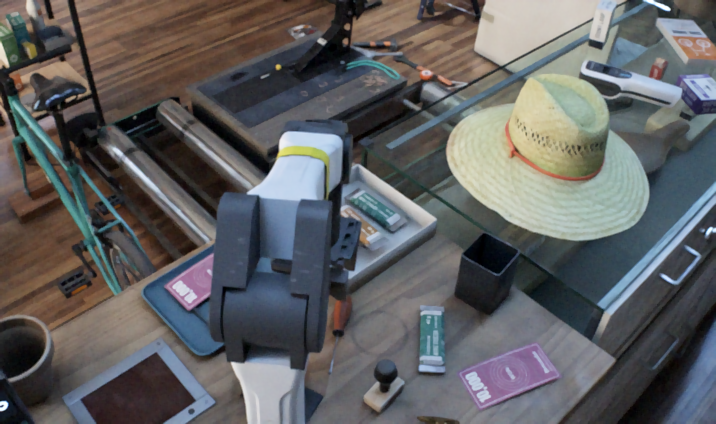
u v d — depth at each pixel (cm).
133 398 90.9
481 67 342.7
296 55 312.8
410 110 311.9
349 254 85.8
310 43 321.6
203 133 265.9
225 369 95.5
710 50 156.4
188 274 107.1
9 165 277.9
